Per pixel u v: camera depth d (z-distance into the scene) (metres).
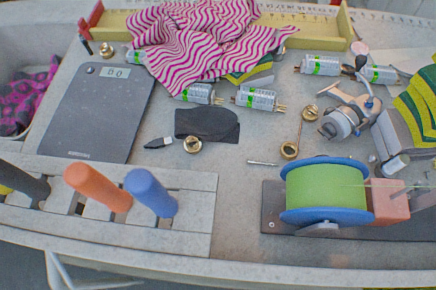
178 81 0.463
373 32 0.577
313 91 0.497
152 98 0.492
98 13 0.583
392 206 0.320
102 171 0.291
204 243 0.256
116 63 0.535
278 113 0.475
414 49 0.552
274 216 0.378
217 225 0.384
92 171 0.197
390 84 0.503
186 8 0.606
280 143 0.446
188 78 0.454
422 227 0.365
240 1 0.526
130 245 0.255
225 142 0.445
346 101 0.459
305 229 0.329
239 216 0.390
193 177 0.288
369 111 0.430
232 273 0.239
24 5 0.649
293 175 0.310
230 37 0.489
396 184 0.334
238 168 0.425
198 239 0.258
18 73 0.707
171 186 0.283
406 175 0.417
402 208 0.319
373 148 0.440
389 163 0.385
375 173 0.416
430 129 0.320
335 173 0.283
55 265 0.743
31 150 0.442
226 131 0.449
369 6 1.228
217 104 0.478
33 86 0.655
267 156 0.435
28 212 0.268
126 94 0.475
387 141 0.409
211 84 0.507
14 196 0.276
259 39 0.472
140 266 0.243
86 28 0.537
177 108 0.468
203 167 0.427
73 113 0.457
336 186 0.276
